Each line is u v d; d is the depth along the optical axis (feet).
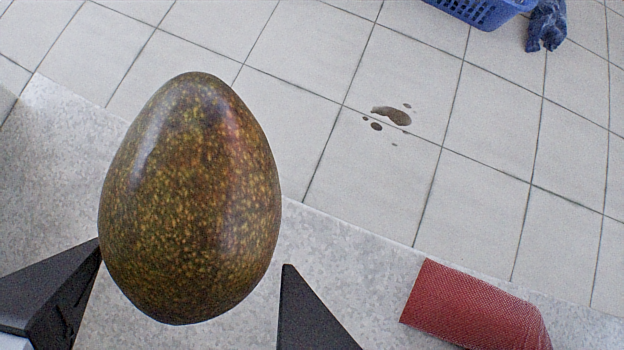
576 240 4.149
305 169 4.302
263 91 4.649
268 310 1.101
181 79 0.451
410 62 4.993
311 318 0.378
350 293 1.142
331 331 0.359
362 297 1.139
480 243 4.087
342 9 5.250
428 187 4.324
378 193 4.254
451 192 4.318
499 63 5.128
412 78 4.897
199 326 1.059
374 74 4.872
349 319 1.107
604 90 5.143
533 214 4.265
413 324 1.084
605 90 5.146
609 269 4.000
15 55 4.553
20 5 4.896
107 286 1.074
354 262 1.184
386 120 4.627
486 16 5.441
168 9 5.030
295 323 0.367
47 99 1.312
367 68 4.899
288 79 4.742
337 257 1.187
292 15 5.138
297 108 4.595
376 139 4.517
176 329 1.046
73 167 1.221
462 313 1.052
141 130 0.414
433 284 1.118
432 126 4.644
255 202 0.414
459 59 5.087
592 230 4.212
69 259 0.400
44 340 0.303
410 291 1.155
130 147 0.407
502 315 1.023
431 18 5.330
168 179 0.381
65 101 1.317
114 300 1.058
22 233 1.100
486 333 1.008
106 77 4.546
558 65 5.233
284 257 1.174
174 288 0.369
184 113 0.417
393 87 4.819
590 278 3.946
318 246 1.197
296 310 0.390
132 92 4.496
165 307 0.378
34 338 0.287
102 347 0.989
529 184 4.424
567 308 1.143
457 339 1.039
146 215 0.369
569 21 5.642
